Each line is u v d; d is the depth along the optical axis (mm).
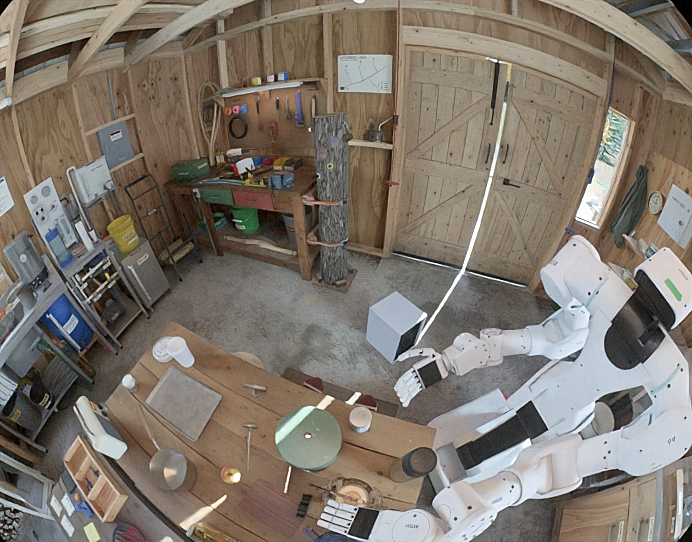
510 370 1599
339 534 438
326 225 1943
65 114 985
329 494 525
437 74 1453
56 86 740
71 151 1209
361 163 2203
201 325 1976
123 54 1186
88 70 937
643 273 209
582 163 1325
